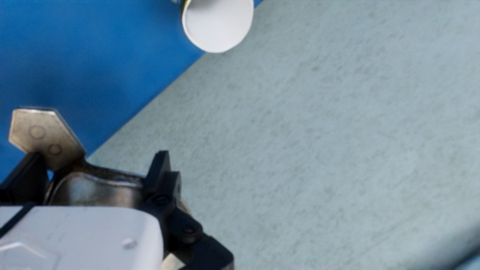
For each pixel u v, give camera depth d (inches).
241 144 23.51
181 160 25.26
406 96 19.84
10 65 16.42
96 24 16.80
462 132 18.12
